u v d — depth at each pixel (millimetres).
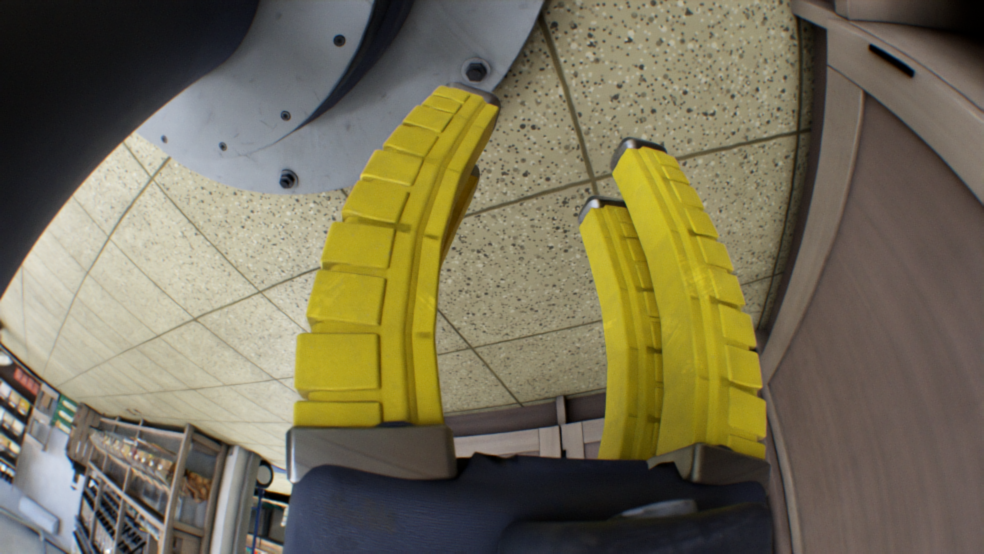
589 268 563
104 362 1087
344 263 65
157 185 422
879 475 210
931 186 129
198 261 558
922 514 118
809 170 383
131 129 119
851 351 296
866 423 255
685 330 81
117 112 92
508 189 459
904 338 191
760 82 315
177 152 244
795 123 343
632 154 113
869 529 202
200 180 426
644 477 57
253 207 472
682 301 86
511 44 282
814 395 401
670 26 288
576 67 336
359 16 185
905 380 187
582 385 871
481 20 265
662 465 60
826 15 184
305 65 206
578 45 318
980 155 66
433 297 68
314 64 207
